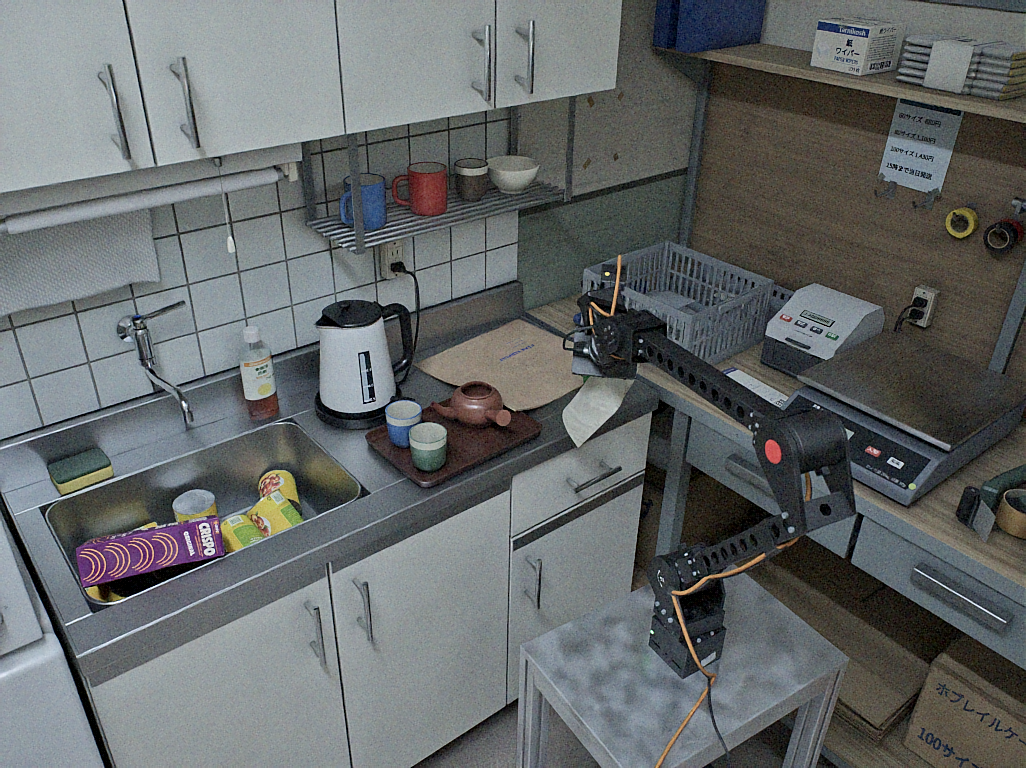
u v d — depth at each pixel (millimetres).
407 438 1645
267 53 1241
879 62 1765
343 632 1567
